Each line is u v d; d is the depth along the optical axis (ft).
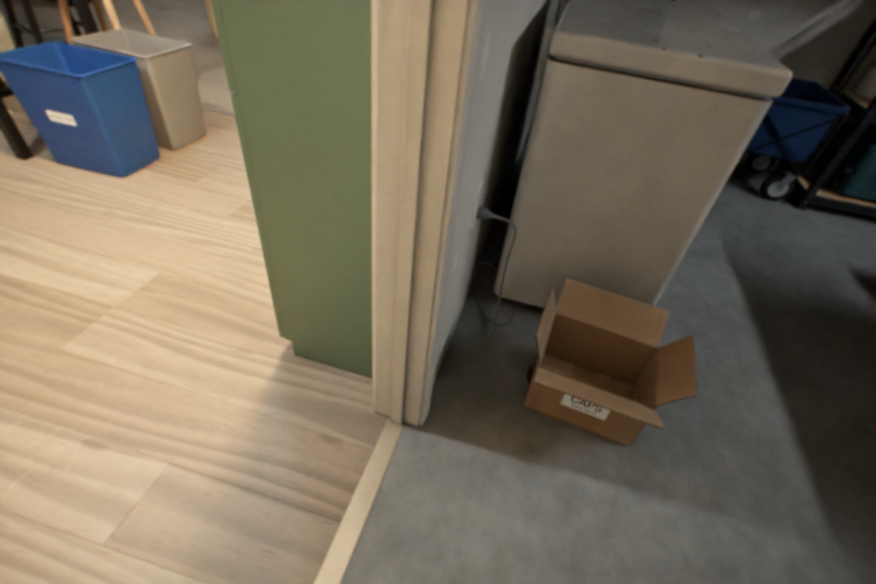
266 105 2.713
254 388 3.962
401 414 3.744
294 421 3.767
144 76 6.241
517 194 4.264
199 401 3.806
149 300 4.602
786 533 3.522
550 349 4.566
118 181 6.176
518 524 3.339
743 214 7.558
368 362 4.040
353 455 3.601
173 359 4.095
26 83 5.524
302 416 3.810
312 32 2.373
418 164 2.270
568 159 3.889
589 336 4.282
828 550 3.463
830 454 4.124
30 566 2.834
